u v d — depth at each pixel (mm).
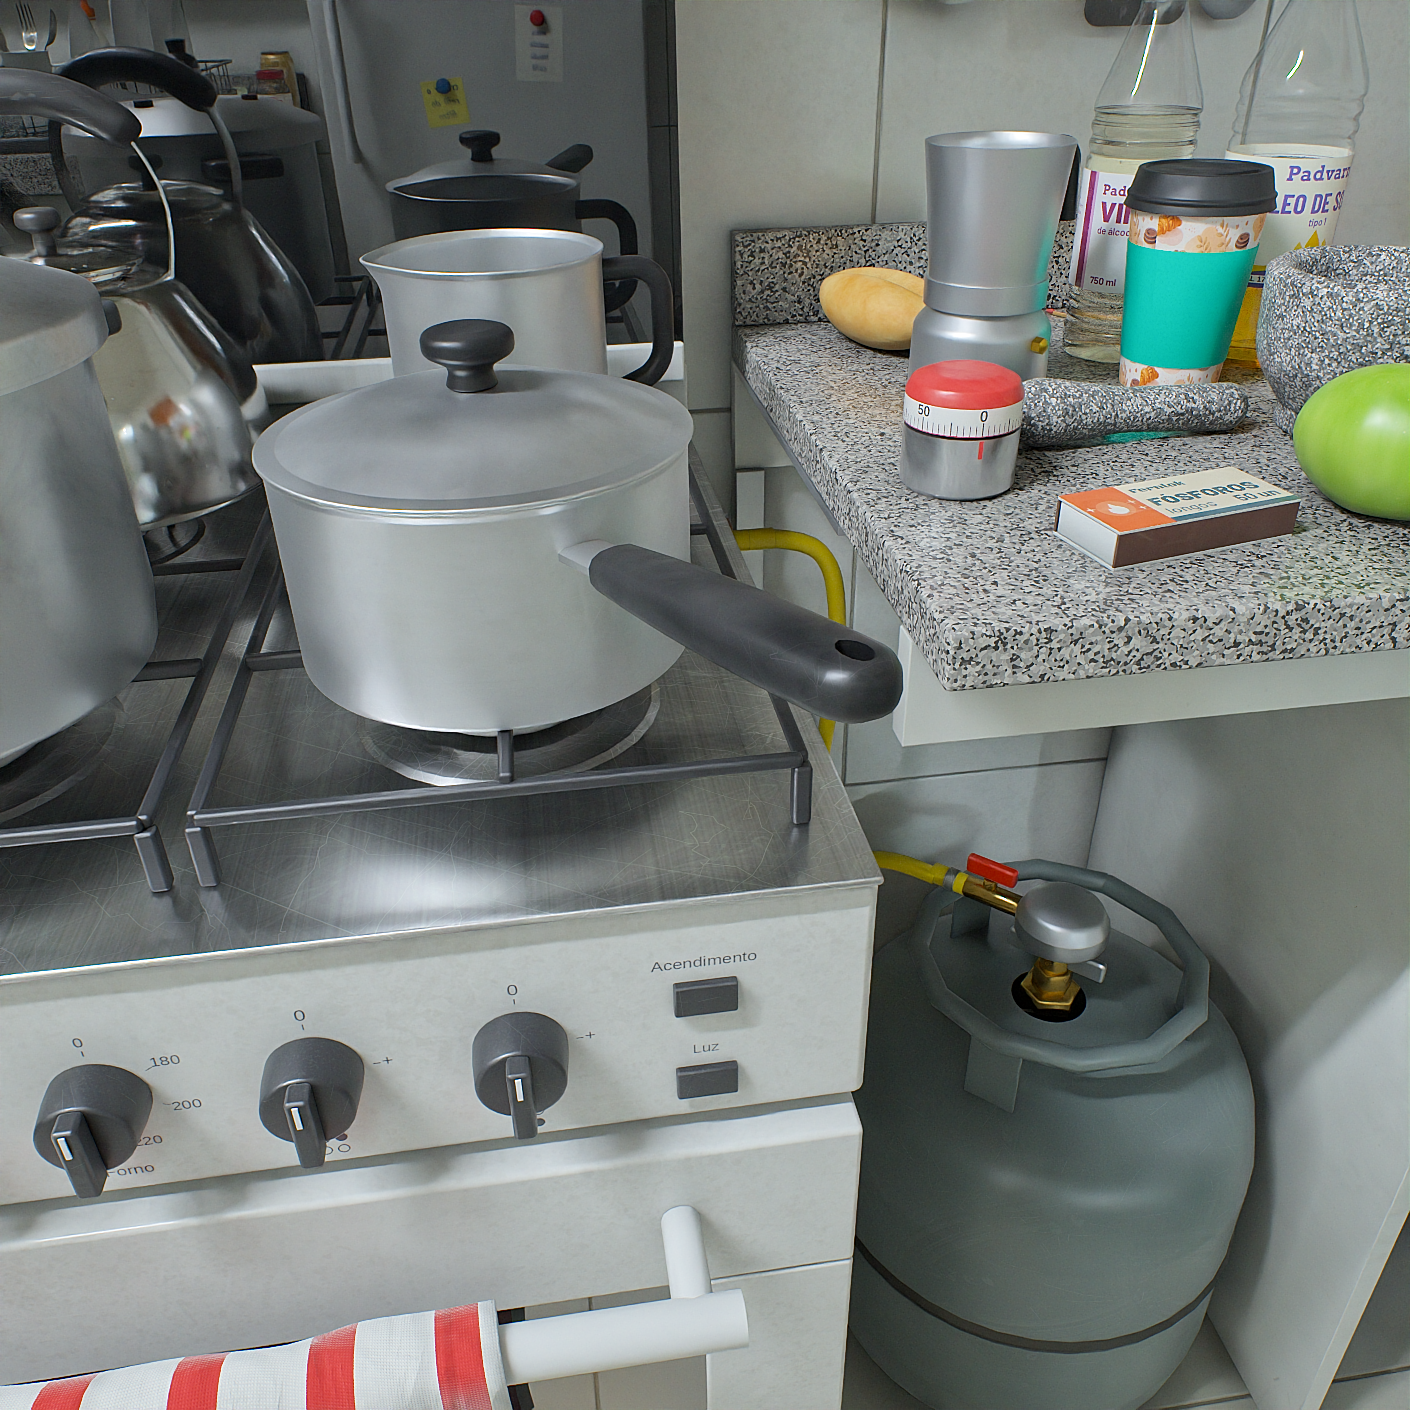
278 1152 490
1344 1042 915
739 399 990
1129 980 1013
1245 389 793
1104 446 704
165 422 650
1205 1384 1109
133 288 652
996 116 926
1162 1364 993
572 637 469
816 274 945
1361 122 969
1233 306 752
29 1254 482
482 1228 515
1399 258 715
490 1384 464
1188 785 1108
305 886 459
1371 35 936
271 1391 456
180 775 525
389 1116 489
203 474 672
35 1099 456
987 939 1063
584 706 487
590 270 678
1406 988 840
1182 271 736
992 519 614
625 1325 479
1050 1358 946
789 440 793
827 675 320
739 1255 552
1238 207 710
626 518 462
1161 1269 900
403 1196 498
